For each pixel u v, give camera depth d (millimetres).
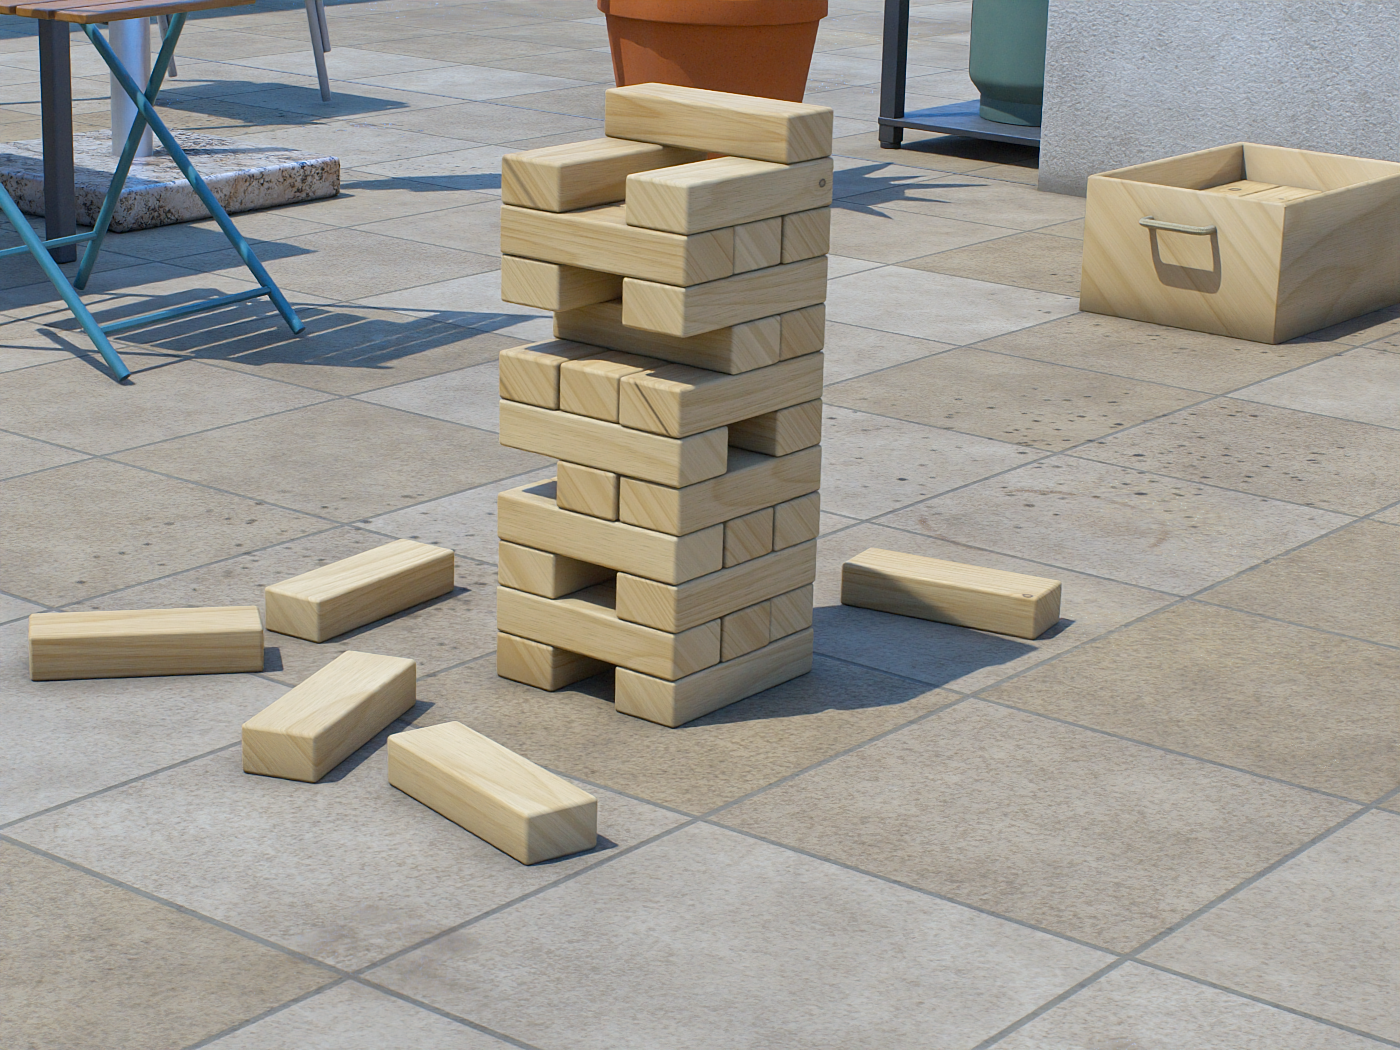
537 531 2655
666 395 2527
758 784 2483
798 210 2600
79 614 2727
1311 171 4552
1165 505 3343
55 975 2092
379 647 2795
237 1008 2050
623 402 2559
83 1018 2028
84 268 4243
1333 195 4204
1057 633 2891
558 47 7046
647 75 5023
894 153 5671
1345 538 3236
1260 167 4605
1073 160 5256
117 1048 1987
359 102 6114
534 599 2675
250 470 3379
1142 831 2406
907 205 5135
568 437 2608
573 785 2350
